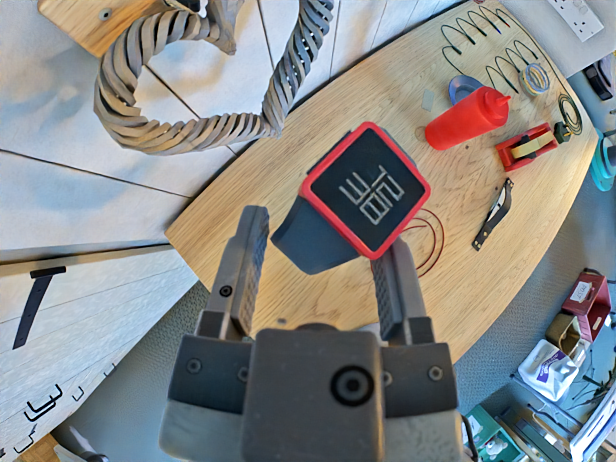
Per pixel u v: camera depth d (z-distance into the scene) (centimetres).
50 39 6.3
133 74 8.4
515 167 36.4
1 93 5.6
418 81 39.3
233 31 10.0
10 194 10.4
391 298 8.1
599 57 24.2
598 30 18.3
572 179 39.2
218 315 7.5
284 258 39.8
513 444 93.3
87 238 23.9
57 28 6.2
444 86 39.3
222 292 8.2
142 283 50.5
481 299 39.7
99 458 12.7
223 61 20.2
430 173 39.5
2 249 11.8
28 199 12.5
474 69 39.2
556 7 24.4
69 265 22.4
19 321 17.2
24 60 5.7
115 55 7.1
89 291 30.9
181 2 9.3
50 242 18.0
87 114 13.0
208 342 6.2
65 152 13.5
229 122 16.6
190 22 8.3
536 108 39.1
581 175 39.2
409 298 8.0
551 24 30.8
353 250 9.2
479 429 98.4
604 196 113.1
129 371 116.3
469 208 39.5
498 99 21.9
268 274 39.9
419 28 39.1
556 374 81.0
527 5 32.6
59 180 14.7
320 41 14.4
